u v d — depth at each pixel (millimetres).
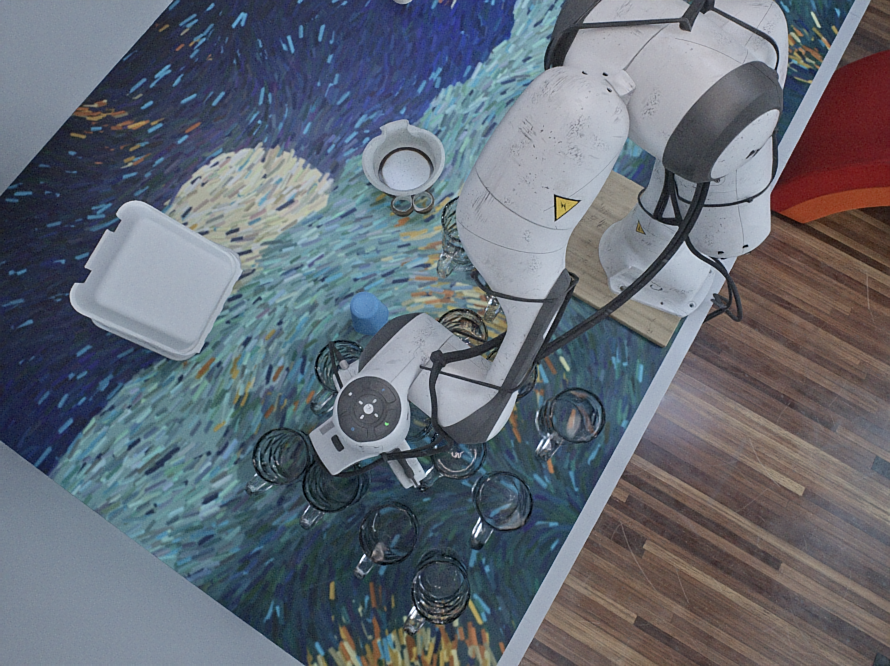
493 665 933
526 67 1208
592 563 1706
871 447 1788
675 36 440
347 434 599
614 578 1696
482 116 1180
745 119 422
